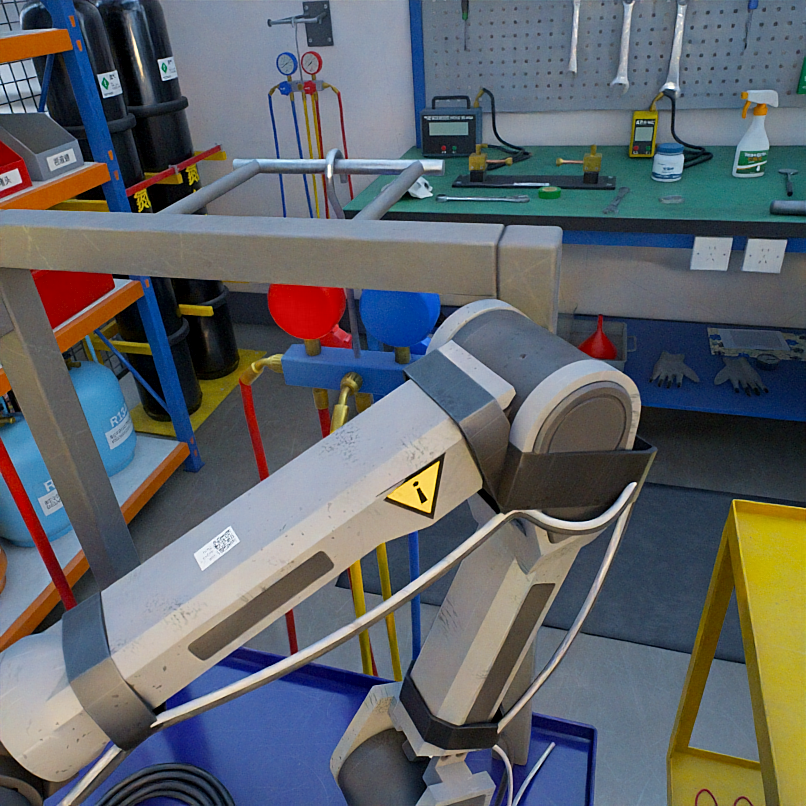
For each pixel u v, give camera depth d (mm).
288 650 1648
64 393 518
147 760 606
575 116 2322
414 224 371
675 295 2552
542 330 303
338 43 2415
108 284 1833
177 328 2388
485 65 2283
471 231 356
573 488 285
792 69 2049
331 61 2454
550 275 340
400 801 399
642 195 1854
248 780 585
